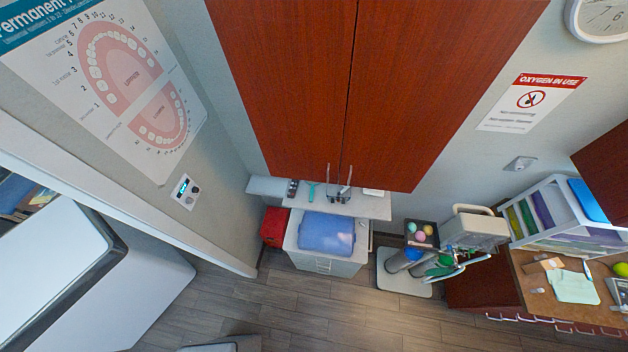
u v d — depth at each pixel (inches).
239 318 71.55
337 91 20.67
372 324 68.74
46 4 17.48
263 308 72.85
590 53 23.65
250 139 48.42
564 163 37.67
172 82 31.39
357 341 66.48
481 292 53.17
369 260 79.81
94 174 22.39
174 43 30.88
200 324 71.10
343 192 47.64
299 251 50.32
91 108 21.71
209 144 42.04
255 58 19.32
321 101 22.00
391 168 29.22
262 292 75.63
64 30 18.84
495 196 49.74
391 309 70.76
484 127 34.45
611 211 29.51
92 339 53.58
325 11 15.30
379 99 20.57
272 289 76.01
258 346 63.75
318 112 23.29
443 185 49.83
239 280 78.23
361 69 18.42
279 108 23.82
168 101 31.12
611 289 40.77
